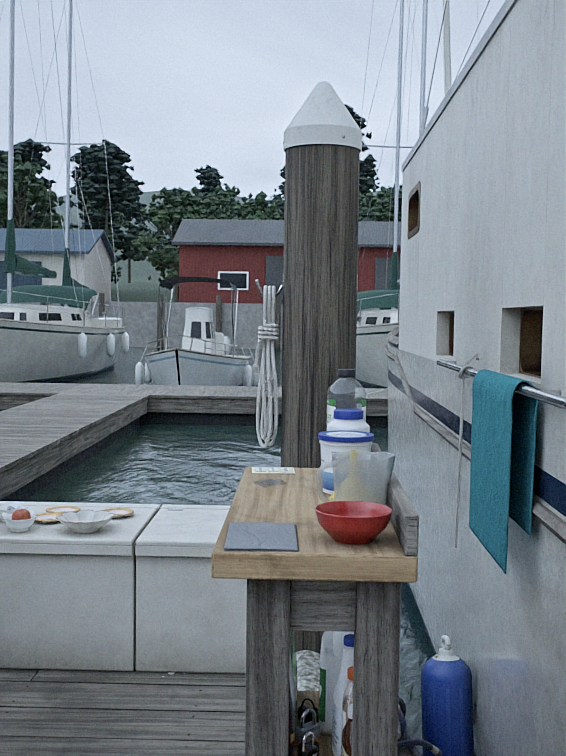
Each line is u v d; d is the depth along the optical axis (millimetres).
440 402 3770
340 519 1340
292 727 1668
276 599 1345
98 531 3060
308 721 1902
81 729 2582
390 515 1374
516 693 2370
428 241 4250
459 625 3235
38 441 8413
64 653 3000
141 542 2947
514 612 2407
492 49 2835
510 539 2466
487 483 2390
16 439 8526
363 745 1357
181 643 2989
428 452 4106
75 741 2506
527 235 2348
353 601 1358
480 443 2492
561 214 2037
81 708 2725
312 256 2875
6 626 2998
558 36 2085
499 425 2259
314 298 2881
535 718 2176
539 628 2153
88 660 3000
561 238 2034
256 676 1353
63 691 2840
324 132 2840
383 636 1345
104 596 2984
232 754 2445
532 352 2639
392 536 1422
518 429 2301
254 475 1953
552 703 2032
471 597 3016
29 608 2992
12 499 7626
